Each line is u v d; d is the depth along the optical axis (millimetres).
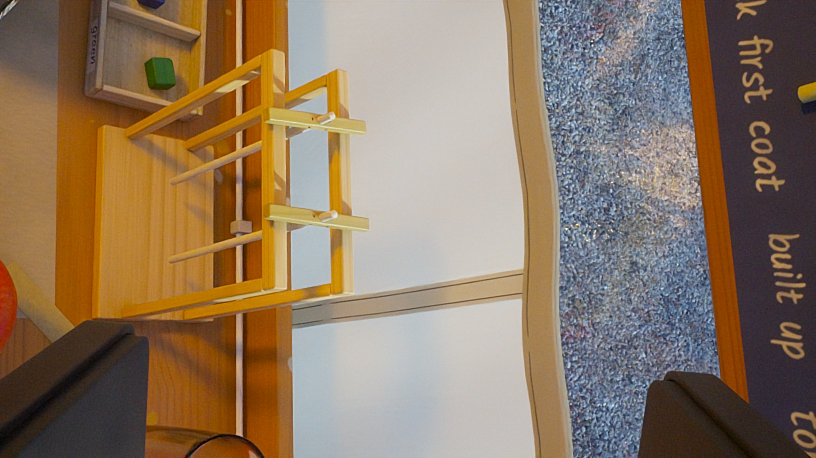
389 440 666
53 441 71
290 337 623
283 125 465
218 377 631
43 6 581
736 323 431
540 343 561
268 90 465
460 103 650
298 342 768
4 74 554
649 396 100
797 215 414
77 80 590
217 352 634
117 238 579
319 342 739
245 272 654
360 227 484
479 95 635
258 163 657
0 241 536
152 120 567
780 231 419
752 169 433
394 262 689
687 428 88
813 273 406
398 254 686
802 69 419
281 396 609
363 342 697
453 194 647
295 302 511
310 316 751
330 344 725
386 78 714
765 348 419
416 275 670
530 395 566
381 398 670
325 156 772
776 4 433
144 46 626
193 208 626
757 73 436
